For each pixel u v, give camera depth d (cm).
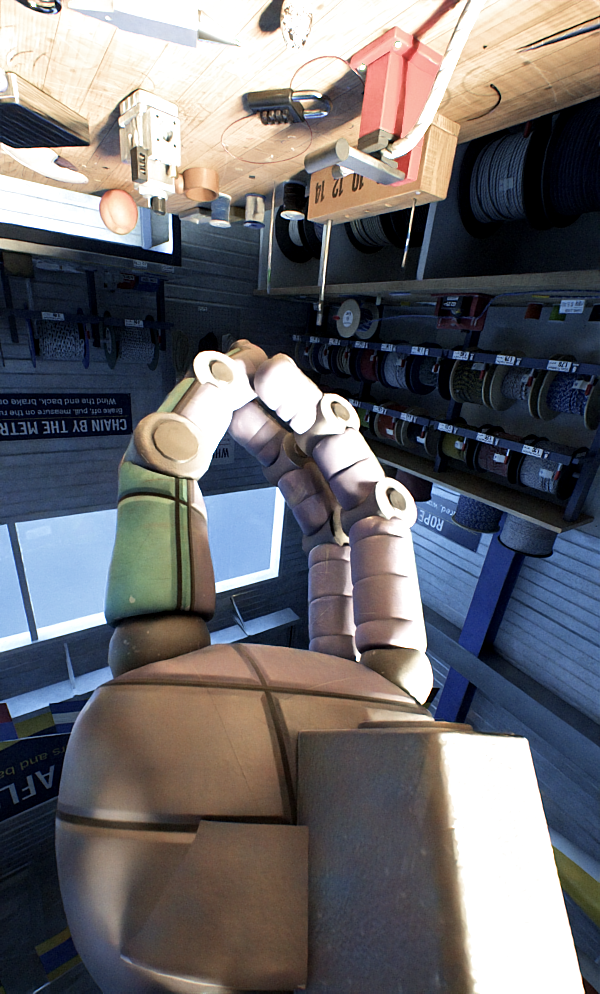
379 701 5.9
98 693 5.3
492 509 230.6
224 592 411.4
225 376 8.4
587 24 32.8
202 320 297.4
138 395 296.5
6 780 352.5
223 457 352.2
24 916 383.7
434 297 214.6
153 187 53.2
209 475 352.3
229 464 358.6
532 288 156.0
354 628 8.4
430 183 50.7
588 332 198.7
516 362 192.0
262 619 421.2
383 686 6.2
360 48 38.3
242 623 402.1
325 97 45.3
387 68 37.5
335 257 248.7
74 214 239.4
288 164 66.4
